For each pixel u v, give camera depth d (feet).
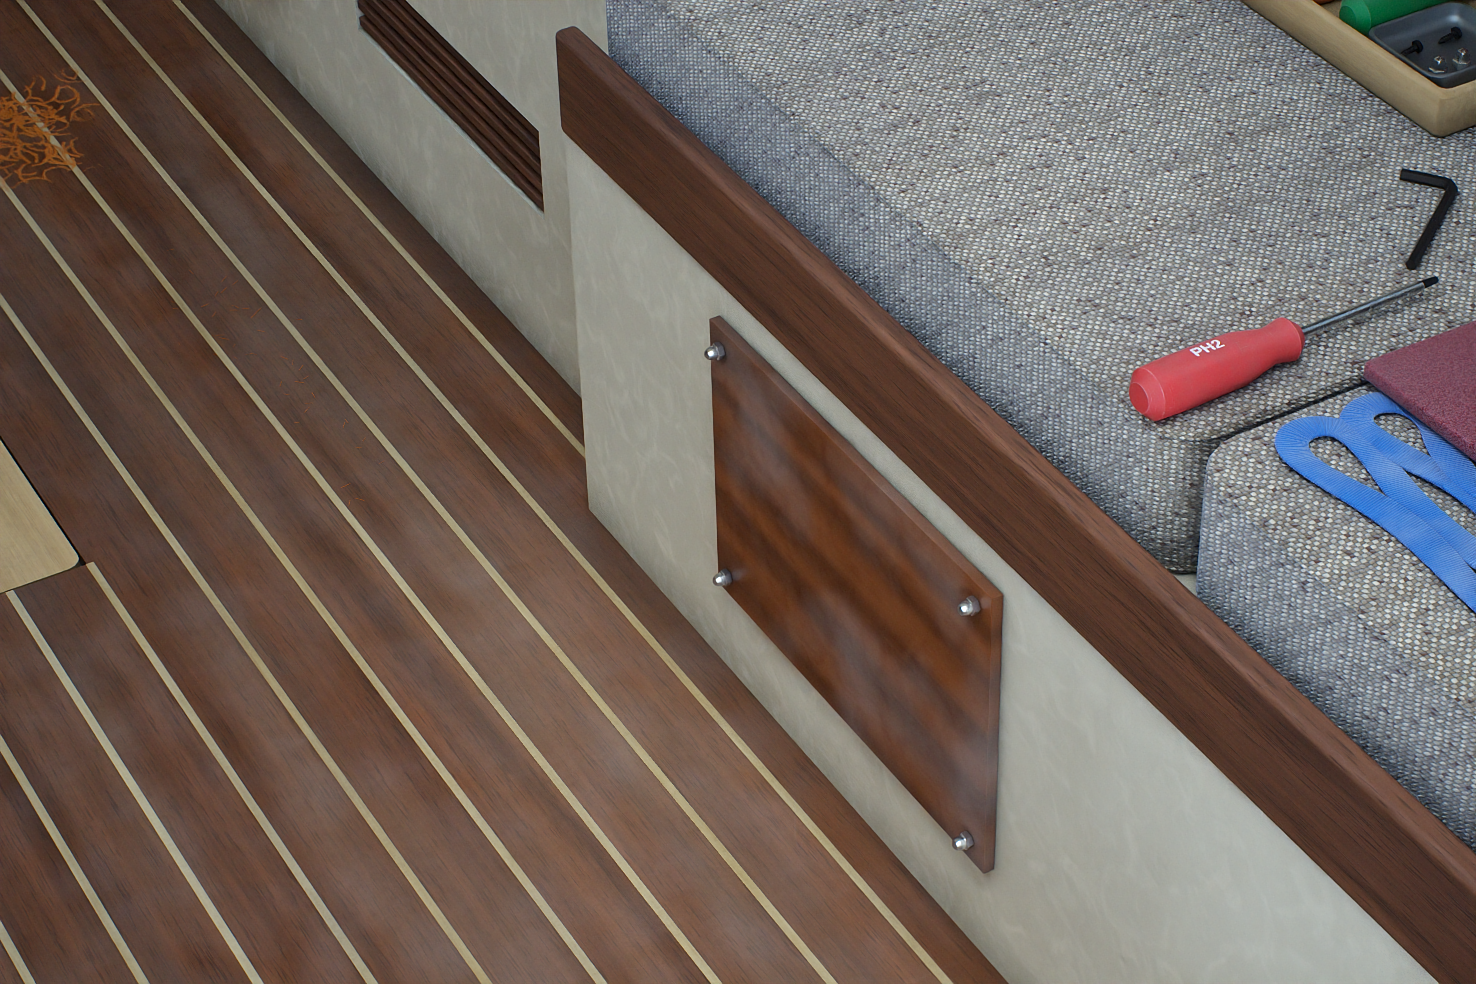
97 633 7.759
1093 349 5.865
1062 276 6.047
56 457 8.302
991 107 6.516
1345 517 5.473
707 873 7.083
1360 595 5.326
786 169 6.641
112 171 9.354
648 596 7.818
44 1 10.131
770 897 7.021
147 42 9.920
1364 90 6.533
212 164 9.371
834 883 7.050
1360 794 5.319
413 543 7.997
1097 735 6.093
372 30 8.954
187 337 8.702
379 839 7.187
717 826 7.196
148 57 9.847
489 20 8.149
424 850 7.159
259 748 7.430
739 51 6.719
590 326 7.676
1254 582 5.562
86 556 7.987
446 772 7.351
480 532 8.024
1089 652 6.013
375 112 9.131
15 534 8.061
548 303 8.433
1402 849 5.261
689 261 7.041
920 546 6.427
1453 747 5.192
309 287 8.872
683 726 7.454
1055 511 5.922
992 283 6.047
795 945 6.907
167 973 6.888
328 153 9.402
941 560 6.365
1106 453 5.865
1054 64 6.639
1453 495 5.490
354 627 7.754
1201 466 5.718
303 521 8.074
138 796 7.313
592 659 7.643
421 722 7.486
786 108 6.555
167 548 8.004
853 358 6.453
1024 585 6.154
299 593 7.857
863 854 7.117
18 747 7.451
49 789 7.339
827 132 6.470
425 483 8.182
